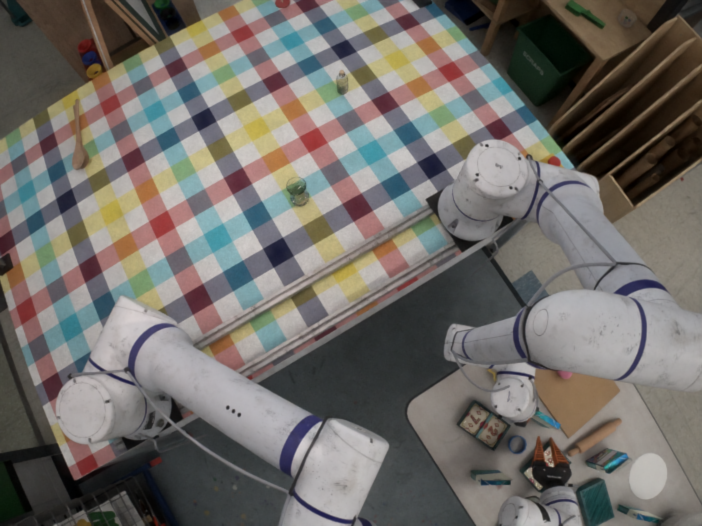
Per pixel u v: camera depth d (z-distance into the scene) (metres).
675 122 1.638
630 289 0.598
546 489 1.060
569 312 0.522
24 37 2.632
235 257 1.279
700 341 0.494
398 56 1.466
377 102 1.415
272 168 1.352
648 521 1.145
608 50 1.711
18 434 1.954
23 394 2.007
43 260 1.274
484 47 2.478
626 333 0.497
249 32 1.495
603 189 1.942
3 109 2.467
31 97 2.484
